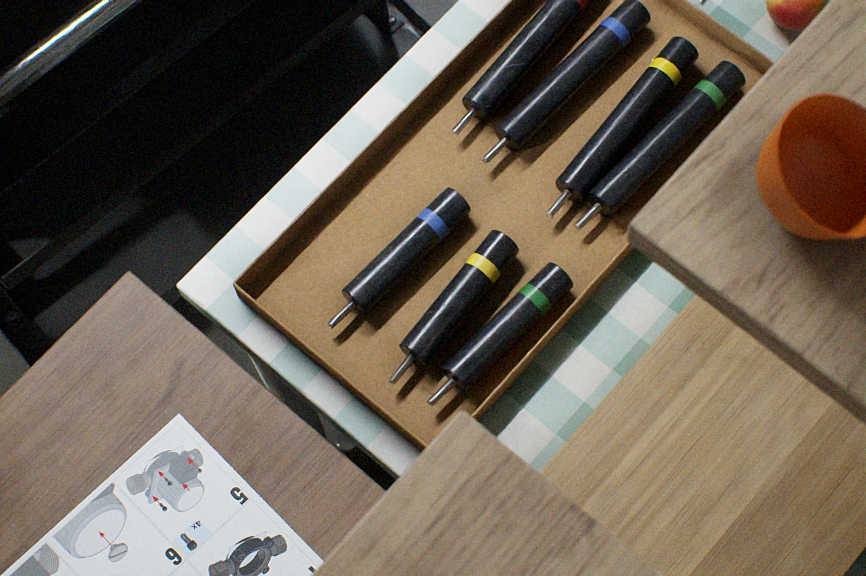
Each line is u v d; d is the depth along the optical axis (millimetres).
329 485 1317
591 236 1493
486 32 1555
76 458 1331
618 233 1494
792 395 1405
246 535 1303
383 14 2262
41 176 1980
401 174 1522
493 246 1458
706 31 1565
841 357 675
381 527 654
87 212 1926
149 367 1357
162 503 1315
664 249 695
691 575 1352
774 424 1396
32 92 1851
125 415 1343
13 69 1465
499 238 1460
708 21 1547
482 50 1566
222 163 2238
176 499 1315
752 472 1382
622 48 1547
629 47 1563
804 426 1395
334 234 1501
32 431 1340
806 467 1382
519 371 1435
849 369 673
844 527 1362
